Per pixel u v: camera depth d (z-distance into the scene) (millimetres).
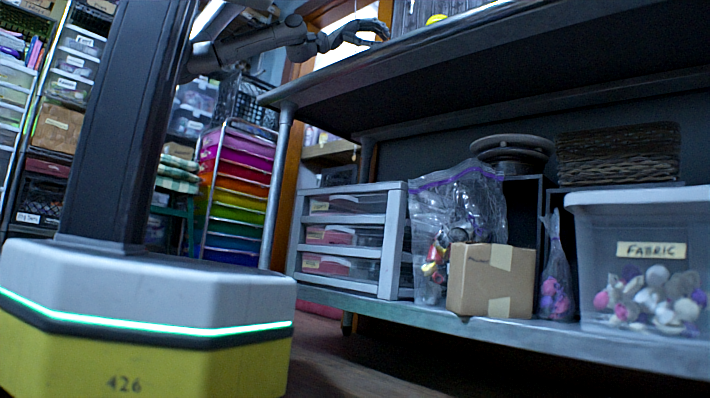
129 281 510
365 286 998
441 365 1239
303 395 817
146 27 699
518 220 1195
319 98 1376
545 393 983
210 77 2647
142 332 504
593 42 874
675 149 778
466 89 1226
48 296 477
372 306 956
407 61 1055
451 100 1321
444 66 1105
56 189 2118
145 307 513
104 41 1955
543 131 1291
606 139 872
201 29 1023
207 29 1032
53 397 452
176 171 1756
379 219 1013
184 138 2353
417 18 1836
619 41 849
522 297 786
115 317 497
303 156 2561
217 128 2029
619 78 1007
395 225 972
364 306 975
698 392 824
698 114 959
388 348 1438
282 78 2615
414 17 1852
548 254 929
